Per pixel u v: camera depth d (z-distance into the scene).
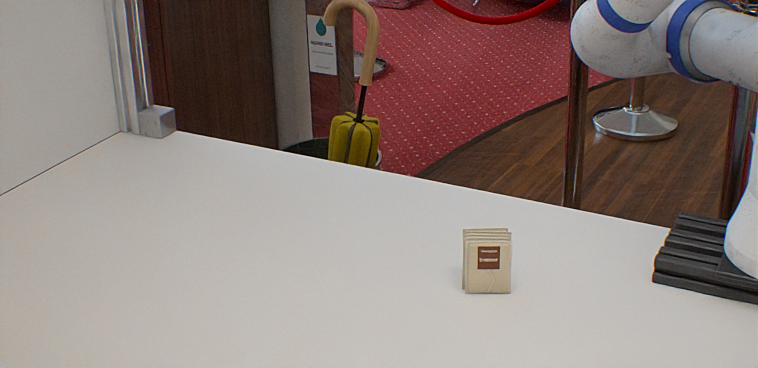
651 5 1.123
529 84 4.042
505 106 3.817
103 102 1.395
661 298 0.984
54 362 0.907
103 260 1.087
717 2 1.245
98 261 1.085
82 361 0.909
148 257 1.091
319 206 1.197
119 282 1.042
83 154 1.365
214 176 1.284
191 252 1.100
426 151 3.439
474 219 1.155
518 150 3.427
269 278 1.045
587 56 1.266
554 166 3.298
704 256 0.997
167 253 1.099
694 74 1.266
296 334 0.947
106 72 1.389
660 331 0.930
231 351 0.923
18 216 1.192
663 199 3.051
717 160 3.312
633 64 1.272
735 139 1.875
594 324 0.946
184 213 1.189
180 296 1.015
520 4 5.196
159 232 1.145
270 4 2.866
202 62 2.645
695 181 3.164
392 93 3.979
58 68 1.302
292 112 2.983
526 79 4.099
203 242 1.121
